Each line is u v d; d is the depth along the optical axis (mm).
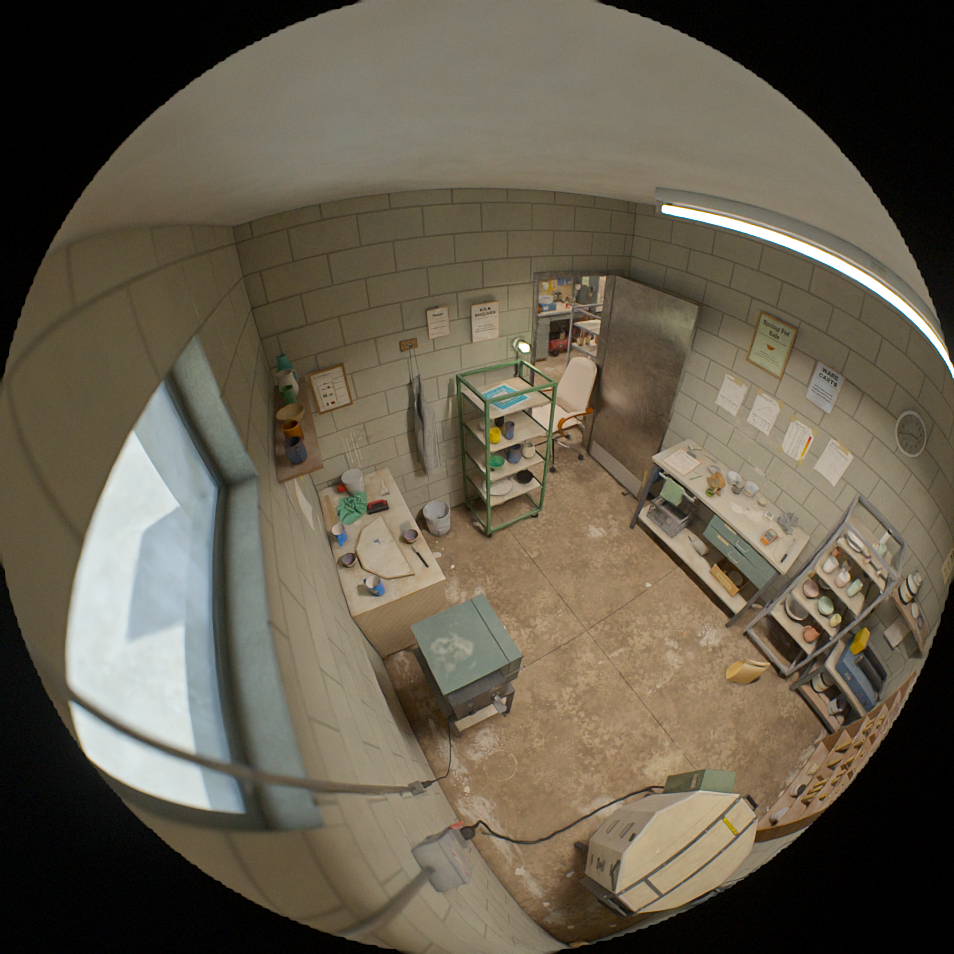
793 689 1785
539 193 2011
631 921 658
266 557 830
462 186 1622
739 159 264
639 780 1617
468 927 374
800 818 599
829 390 1560
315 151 354
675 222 2127
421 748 1888
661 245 2348
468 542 3183
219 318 951
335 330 2020
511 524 3324
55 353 172
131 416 352
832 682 1499
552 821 1486
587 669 2267
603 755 1789
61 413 190
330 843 334
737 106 112
